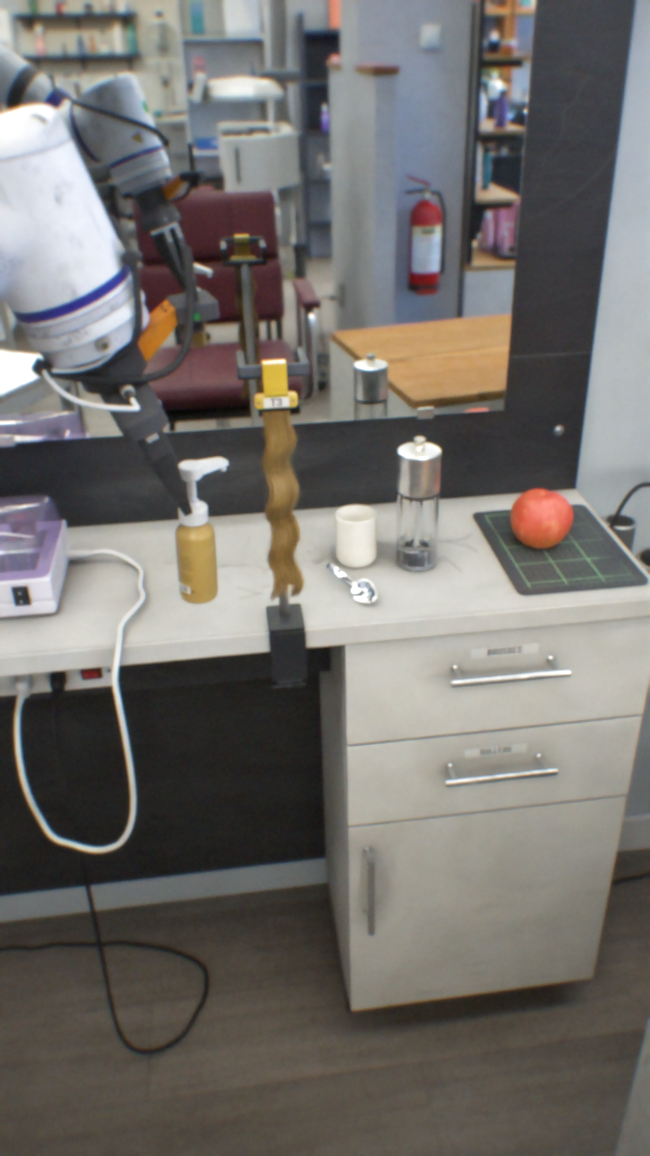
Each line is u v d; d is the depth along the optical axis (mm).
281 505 983
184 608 1162
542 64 1141
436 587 1195
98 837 1681
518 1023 1588
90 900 1339
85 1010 1626
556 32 1126
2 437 1277
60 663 1093
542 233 1245
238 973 1684
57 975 1688
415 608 1151
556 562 1239
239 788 1668
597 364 1380
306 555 1276
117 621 1138
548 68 1145
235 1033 1582
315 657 1335
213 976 1680
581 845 1387
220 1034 1581
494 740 1257
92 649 1090
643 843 1915
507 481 1427
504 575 1218
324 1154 1407
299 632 1111
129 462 1329
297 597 1180
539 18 1116
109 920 1792
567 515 1238
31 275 671
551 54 1137
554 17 1117
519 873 1400
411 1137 1426
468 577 1215
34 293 680
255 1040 1570
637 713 1268
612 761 1308
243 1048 1558
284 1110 1466
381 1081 1504
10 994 1656
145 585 1213
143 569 1251
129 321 722
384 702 1198
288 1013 1613
